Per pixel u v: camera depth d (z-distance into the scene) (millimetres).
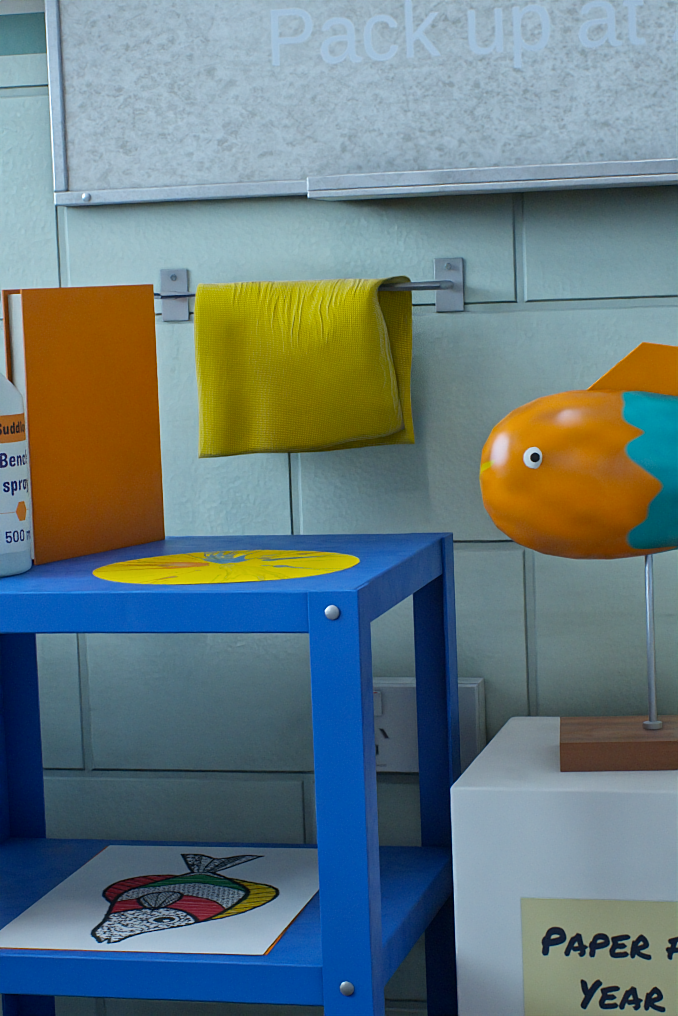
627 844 1649
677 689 1927
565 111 1886
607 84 1876
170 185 1971
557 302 1917
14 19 2003
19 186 2017
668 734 1726
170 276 1989
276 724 2013
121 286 1854
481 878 1678
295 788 2015
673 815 1639
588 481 1704
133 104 1972
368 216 1947
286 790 2017
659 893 1648
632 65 1870
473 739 1937
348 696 1567
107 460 1842
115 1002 2076
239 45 1945
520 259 1920
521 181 1839
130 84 1971
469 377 1941
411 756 1952
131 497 1871
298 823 2017
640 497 1703
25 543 1714
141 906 1757
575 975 1668
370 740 1589
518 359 1929
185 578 1650
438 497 1958
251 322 1914
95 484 1829
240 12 1941
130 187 1980
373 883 1592
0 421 1689
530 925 1672
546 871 1666
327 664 1568
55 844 1970
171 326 1998
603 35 1873
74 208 2008
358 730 1568
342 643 1564
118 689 2044
